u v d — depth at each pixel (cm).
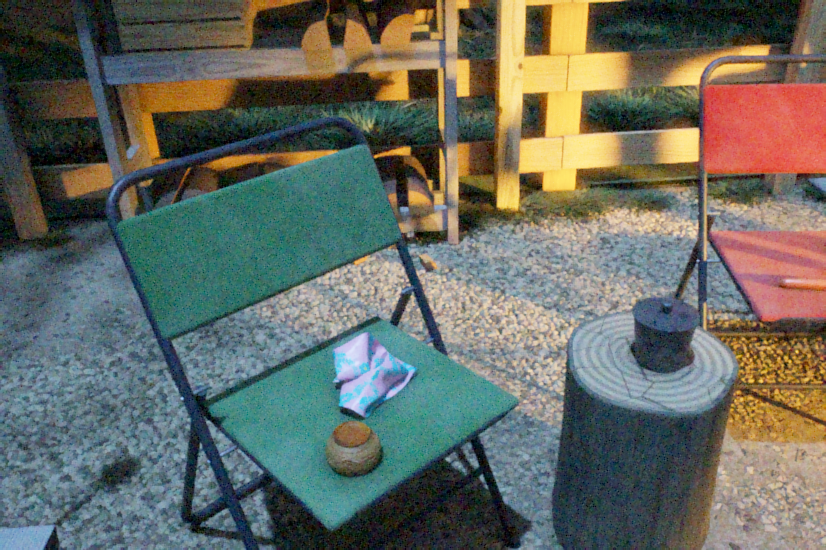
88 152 369.0
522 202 313.2
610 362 146.1
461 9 611.1
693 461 138.0
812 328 229.9
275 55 248.0
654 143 313.4
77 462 187.2
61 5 269.0
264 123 390.2
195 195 274.5
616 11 644.2
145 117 297.8
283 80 288.3
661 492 140.6
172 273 124.3
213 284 128.2
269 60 248.7
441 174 299.9
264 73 250.5
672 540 146.8
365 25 250.6
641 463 138.4
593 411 138.8
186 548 162.6
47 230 303.3
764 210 303.8
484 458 158.0
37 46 591.2
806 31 284.9
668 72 299.3
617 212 305.9
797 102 177.8
